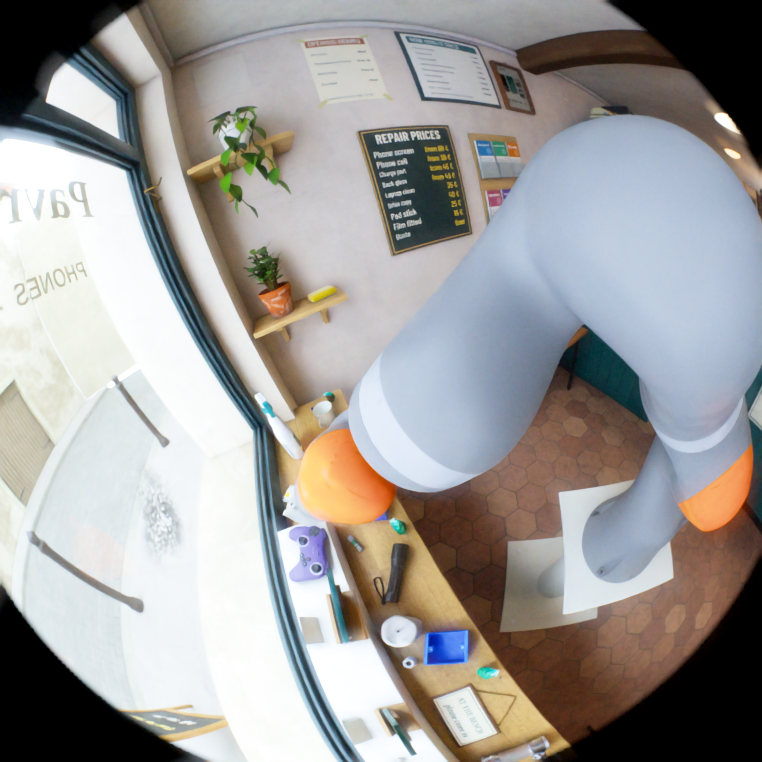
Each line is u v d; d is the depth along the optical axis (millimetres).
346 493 265
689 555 331
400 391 170
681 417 78
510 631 578
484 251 166
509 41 546
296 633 345
